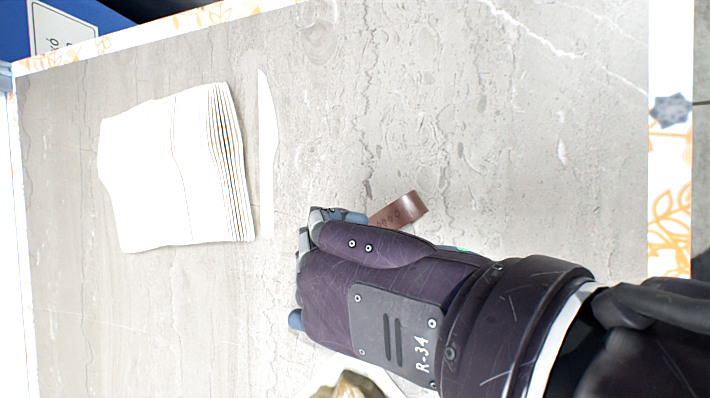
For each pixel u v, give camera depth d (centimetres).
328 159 27.3
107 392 39.3
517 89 22.0
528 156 22.0
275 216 29.4
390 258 11.6
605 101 20.3
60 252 41.1
